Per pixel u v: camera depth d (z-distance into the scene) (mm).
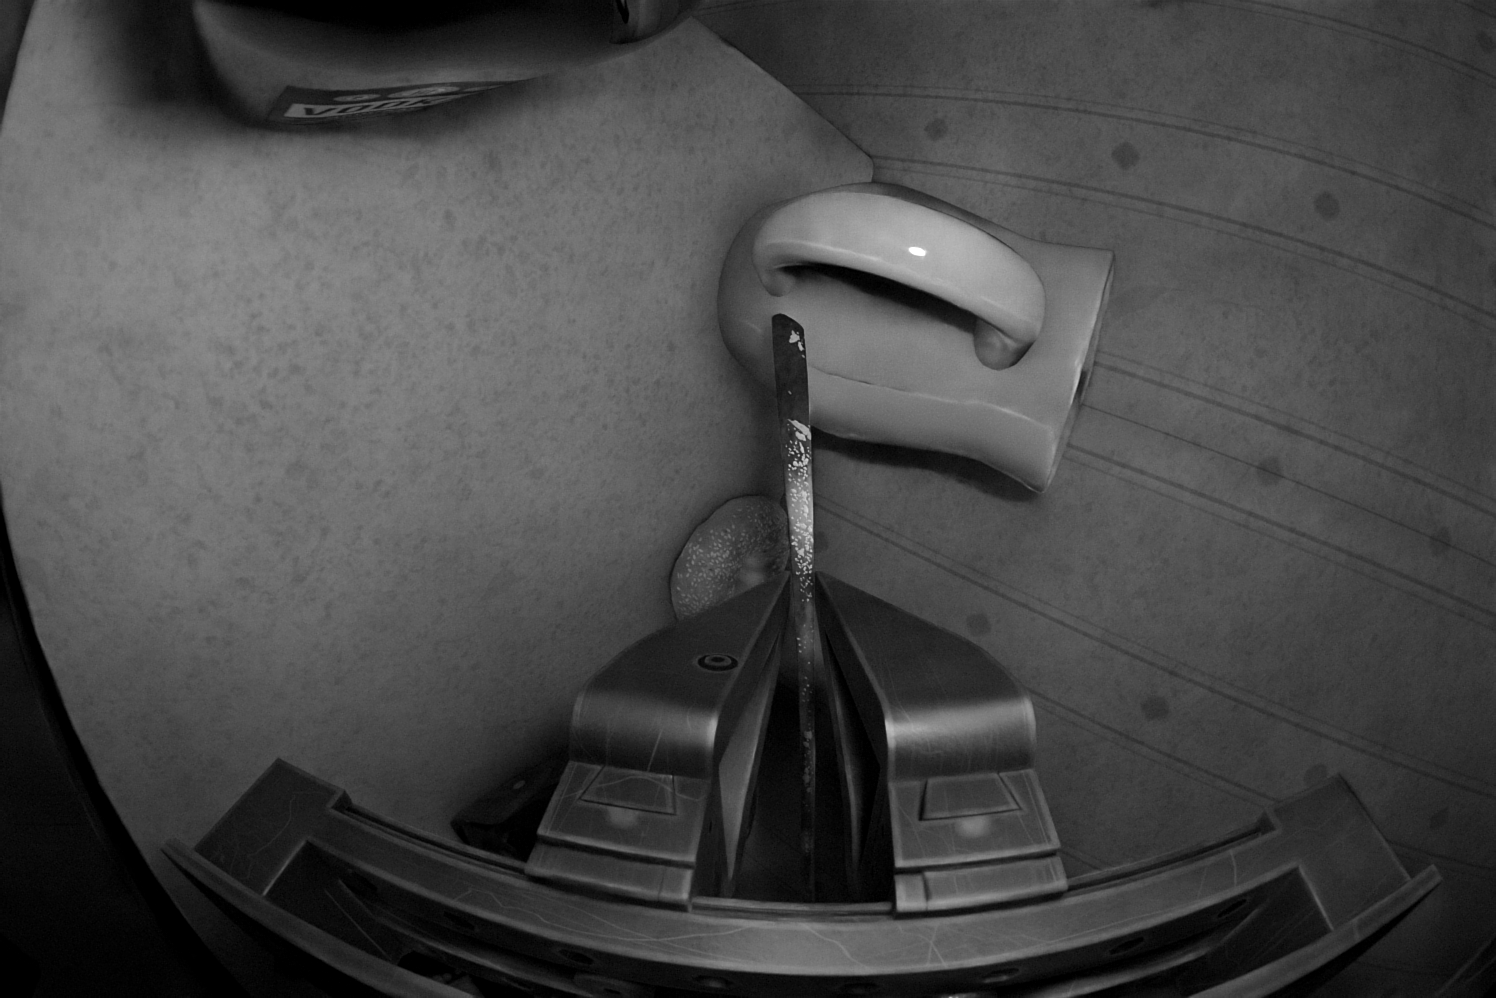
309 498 130
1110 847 186
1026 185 256
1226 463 186
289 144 103
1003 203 265
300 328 118
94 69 63
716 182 211
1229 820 146
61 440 75
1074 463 237
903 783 53
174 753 102
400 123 122
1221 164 187
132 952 112
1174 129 202
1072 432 238
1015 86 258
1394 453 125
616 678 69
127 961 106
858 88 324
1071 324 136
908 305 165
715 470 269
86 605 82
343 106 69
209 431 105
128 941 113
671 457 241
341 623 145
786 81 361
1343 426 146
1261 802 137
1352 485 140
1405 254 121
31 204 60
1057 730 222
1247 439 179
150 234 84
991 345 142
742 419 272
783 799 329
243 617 119
